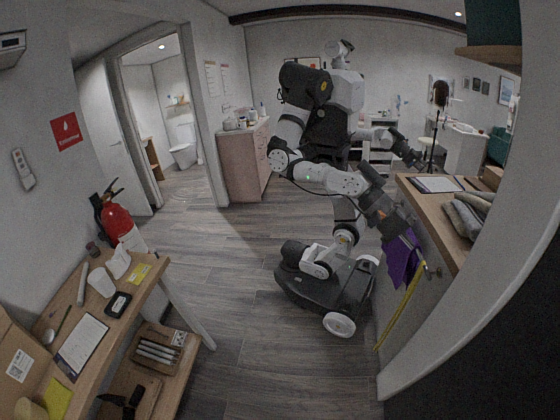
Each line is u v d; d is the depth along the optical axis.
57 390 0.279
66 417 0.225
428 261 0.636
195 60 1.695
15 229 0.439
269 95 3.500
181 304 0.880
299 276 1.418
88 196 0.822
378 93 3.184
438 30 2.290
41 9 0.290
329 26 2.693
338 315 1.110
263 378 1.009
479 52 0.278
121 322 0.522
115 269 0.663
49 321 0.476
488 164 3.116
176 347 0.964
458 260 0.480
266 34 2.899
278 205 2.523
